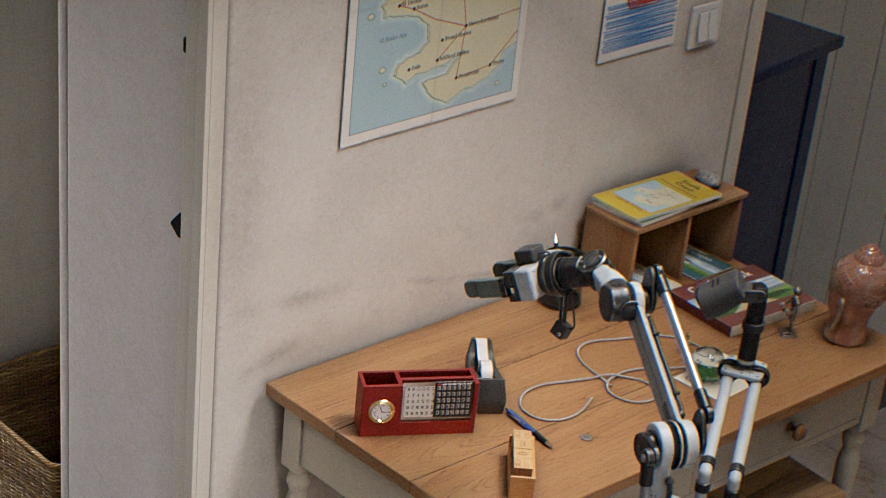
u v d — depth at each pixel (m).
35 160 4.362
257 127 3.323
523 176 3.777
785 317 3.832
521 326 3.788
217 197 3.342
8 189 4.355
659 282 2.907
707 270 3.993
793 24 4.745
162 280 3.575
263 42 3.246
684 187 3.937
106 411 3.883
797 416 3.657
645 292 2.923
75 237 3.780
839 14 4.913
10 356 4.575
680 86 3.934
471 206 3.729
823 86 5.019
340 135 3.439
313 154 3.427
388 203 3.593
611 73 3.792
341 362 3.659
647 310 2.928
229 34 3.200
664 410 2.839
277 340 3.585
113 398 3.846
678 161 4.040
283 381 3.597
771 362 3.692
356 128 3.452
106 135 3.582
